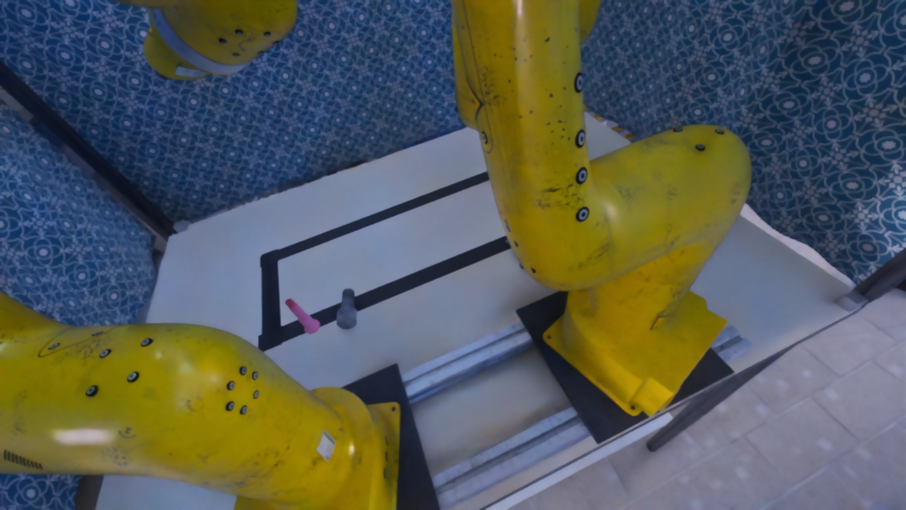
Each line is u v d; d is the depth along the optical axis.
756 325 0.451
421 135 0.880
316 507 0.294
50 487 0.415
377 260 0.624
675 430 0.927
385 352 0.503
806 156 0.471
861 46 0.389
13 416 0.167
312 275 0.623
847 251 0.466
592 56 0.781
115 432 0.161
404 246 0.637
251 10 0.249
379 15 0.670
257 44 0.280
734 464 1.064
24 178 0.507
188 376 0.173
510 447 0.374
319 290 0.598
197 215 0.787
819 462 1.037
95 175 0.998
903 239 0.408
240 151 0.744
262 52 0.297
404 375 0.445
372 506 0.297
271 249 0.685
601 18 0.709
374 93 0.744
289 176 0.823
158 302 0.635
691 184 0.207
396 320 0.536
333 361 0.506
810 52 0.427
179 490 0.422
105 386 0.165
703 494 1.028
